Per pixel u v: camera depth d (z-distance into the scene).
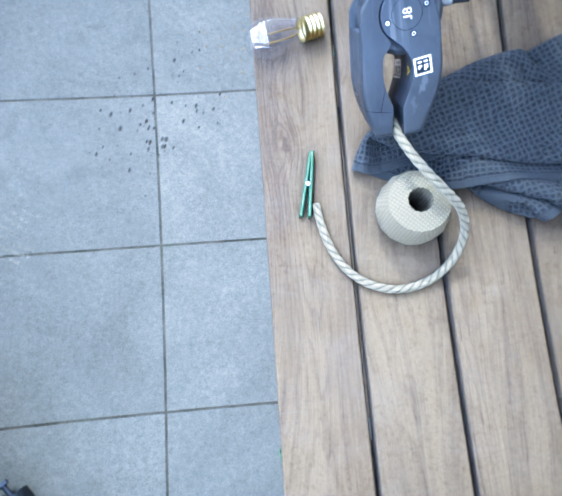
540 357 0.599
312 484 0.574
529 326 0.604
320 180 0.630
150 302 1.461
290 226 0.621
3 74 1.566
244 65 1.581
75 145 1.534
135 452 1.397
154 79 1.570
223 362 1.436
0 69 1.569
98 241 1.488
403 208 0.560
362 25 0.487
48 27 1.592
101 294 1.464
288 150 0.636
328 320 0.603
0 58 1.574
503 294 0.610
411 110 0.522
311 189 0.618
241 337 1.448
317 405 0.587
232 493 1.383
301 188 0.628
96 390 1.422
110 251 1.484
